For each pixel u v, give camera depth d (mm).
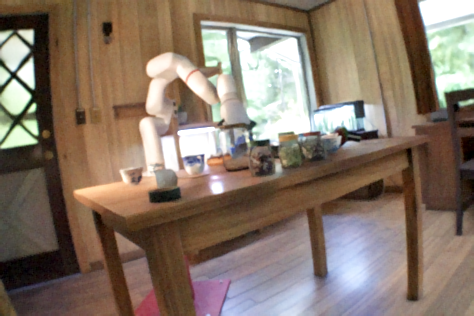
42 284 1953
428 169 2455
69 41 2204
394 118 3271
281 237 2555
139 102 2461
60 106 2145
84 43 2281
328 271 1780
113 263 1045
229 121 1183
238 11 3269
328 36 3786
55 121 2117
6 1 1865
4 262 1805
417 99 2947
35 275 1939
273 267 1977
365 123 3570
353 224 2566
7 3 1870
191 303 595
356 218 2715
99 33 2360
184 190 703
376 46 3301
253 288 1719
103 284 1957
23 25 1966
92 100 2317
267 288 1694
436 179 2406
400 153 1200
